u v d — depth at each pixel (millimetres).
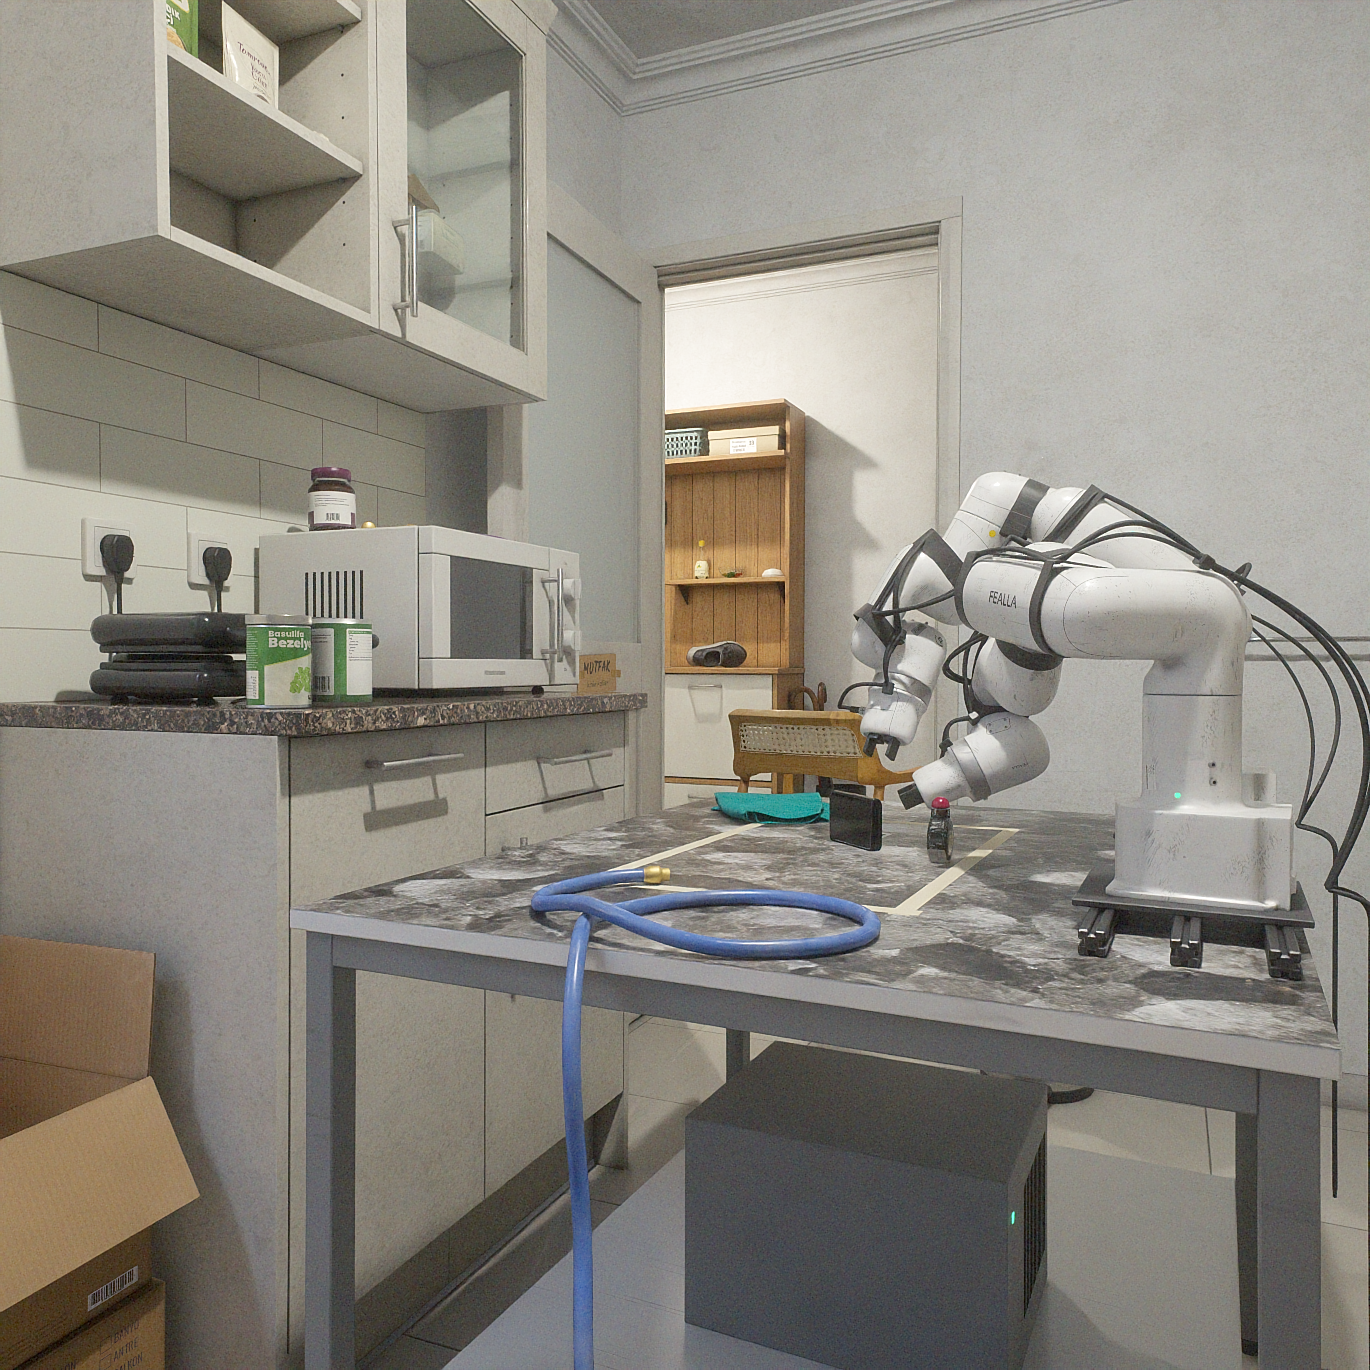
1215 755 933
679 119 3009
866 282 4392
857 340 4417
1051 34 2621
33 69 1407
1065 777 2629
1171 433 2527
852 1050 2733
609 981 874
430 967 952
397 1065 1468
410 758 1426
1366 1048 2392
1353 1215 1940
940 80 2726
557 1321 1231
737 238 2931
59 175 1392
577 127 2856
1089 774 2607
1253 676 2466
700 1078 2546
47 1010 1352
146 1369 1273
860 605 4427
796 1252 1168
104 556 1577
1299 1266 667
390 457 2169
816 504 4495
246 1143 1290
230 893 1296
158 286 1509
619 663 2829
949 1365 1099
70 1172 1158
